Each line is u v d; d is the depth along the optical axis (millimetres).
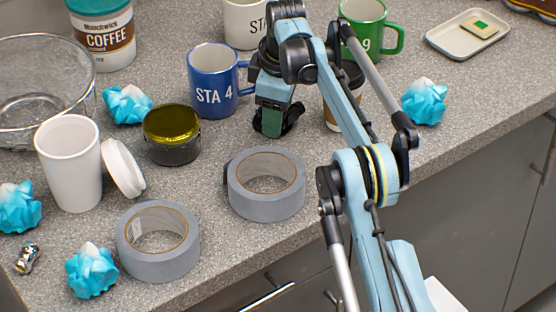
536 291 2101
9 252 1226
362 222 913
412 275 883
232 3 1484
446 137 1392
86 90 1322
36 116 1430
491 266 1843
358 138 989
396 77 1497
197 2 1656
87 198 1262
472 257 1758
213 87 1371
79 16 1430
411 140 926
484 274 1845
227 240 1243
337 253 878
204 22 1610
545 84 1486
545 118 1598
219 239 1244
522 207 1763
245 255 1224
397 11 1635
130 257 1166
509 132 1545
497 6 1650
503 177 1633
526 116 1462
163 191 1310
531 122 1574
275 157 1305
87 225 1263
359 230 913
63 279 1193
